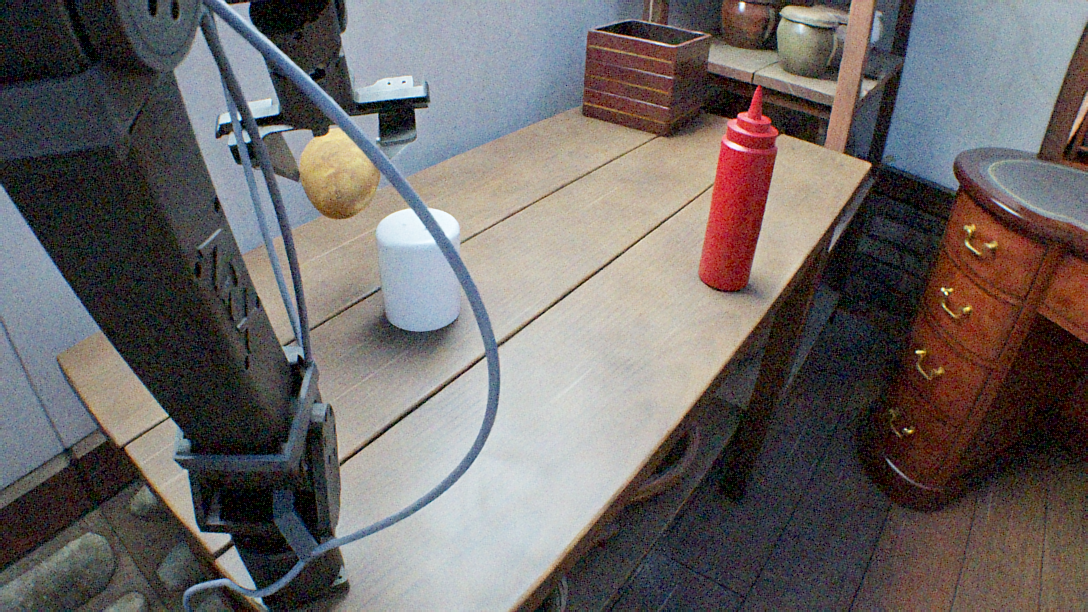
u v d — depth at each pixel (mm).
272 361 288
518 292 654
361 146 190
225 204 728
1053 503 1376
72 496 646
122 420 479
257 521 328
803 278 1103
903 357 1394
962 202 1154
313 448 328
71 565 656
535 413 517
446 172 886
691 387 548
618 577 1033
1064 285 992
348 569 391
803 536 1352
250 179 327
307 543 330
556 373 557
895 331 1990
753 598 1226
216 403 259
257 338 267
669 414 521
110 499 701
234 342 238
